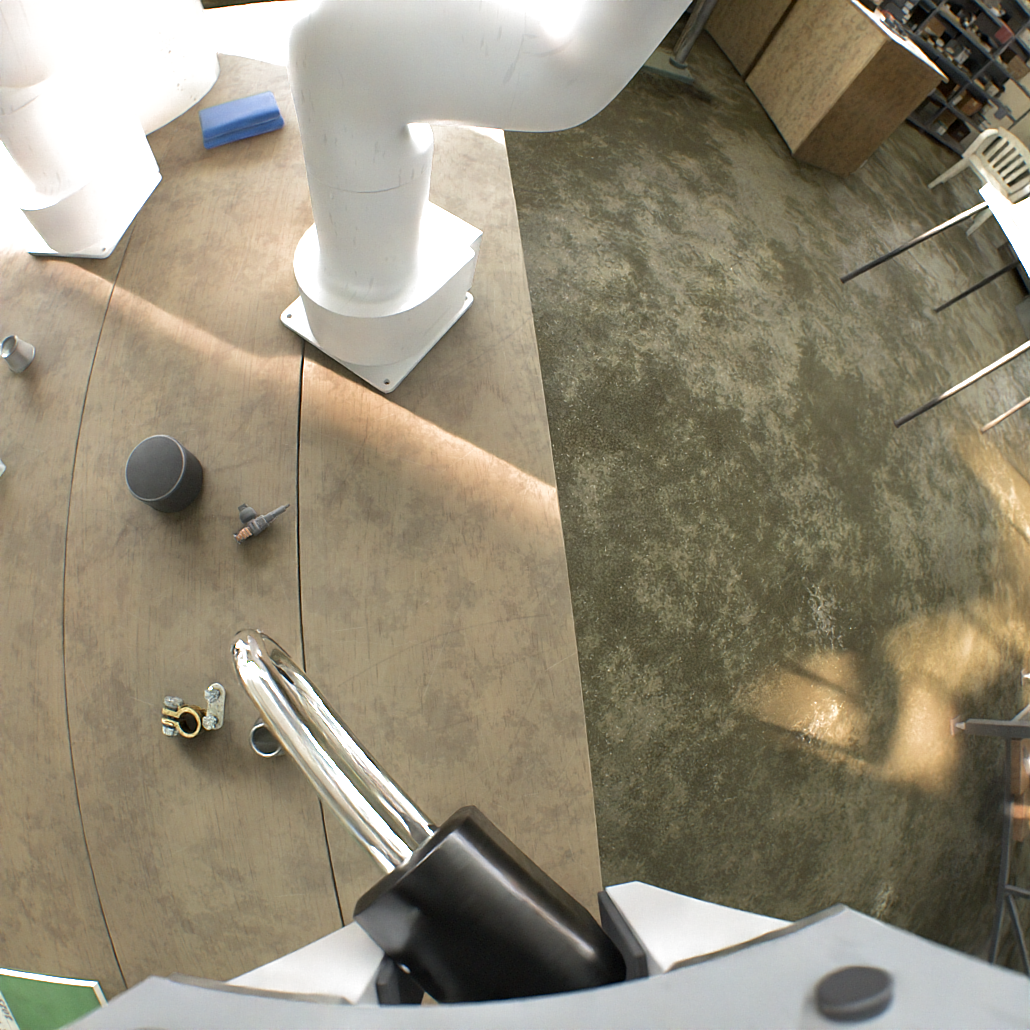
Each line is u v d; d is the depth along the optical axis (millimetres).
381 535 368
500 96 191
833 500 1493
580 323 1431
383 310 332
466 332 429
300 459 368
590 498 1290
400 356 394
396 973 56
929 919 1175
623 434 1363
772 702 1259
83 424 329
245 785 296
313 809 303
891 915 1152
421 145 237
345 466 375
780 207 1898
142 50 323
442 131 498
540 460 412
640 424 1384
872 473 1578
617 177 1672
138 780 275
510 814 334
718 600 1300
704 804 1142
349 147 209
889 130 1805
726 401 1483
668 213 1676
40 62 159
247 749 304
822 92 1758
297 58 163
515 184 1541
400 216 271
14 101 198
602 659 1188
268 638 102
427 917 58
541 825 336
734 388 1506
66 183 296
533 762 348
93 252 360
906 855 1226
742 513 1389
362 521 368
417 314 351
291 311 391
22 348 313
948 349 1994
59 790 253
